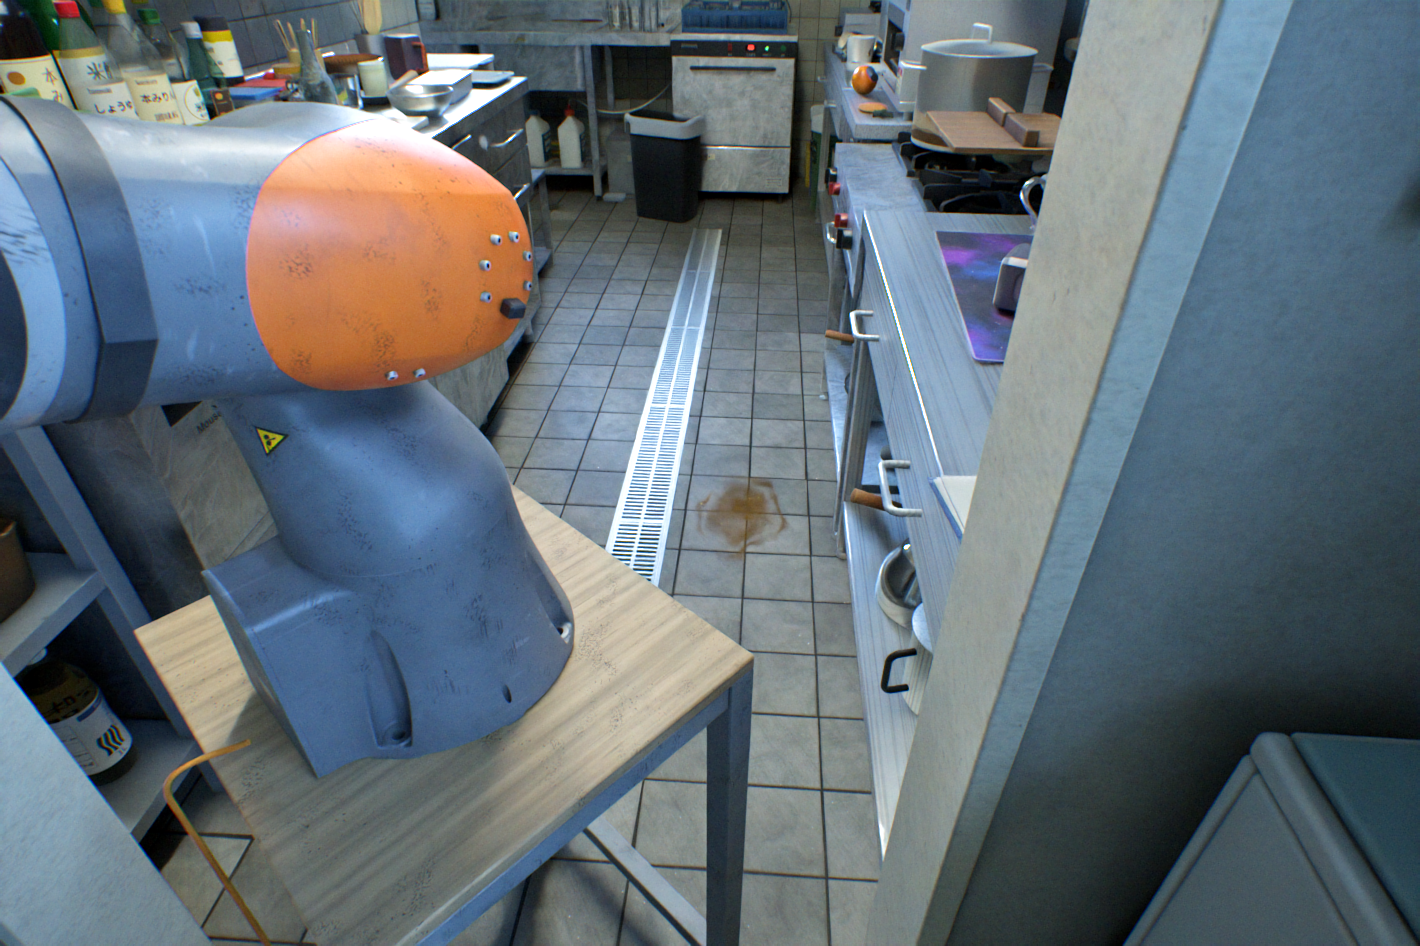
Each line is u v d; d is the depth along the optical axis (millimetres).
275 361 384
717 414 2408
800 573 1823
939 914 640
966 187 1587
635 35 3748
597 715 646
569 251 3590
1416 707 477
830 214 3526
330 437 534
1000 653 484
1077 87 399
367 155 406
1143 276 331
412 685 592
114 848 900
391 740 610
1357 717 486
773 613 1719
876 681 1348
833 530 1953
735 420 2379
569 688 669
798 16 4175
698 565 1845
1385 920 354
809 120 4466
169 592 1158
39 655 1080
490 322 468
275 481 533
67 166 305
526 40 3793
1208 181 308
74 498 1020
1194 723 500
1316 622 444
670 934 1172
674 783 1379
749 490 2086
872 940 886
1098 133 371
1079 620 456
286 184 367
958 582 590
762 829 1308
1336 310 342
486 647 611
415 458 560
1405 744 419
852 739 1454
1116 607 448
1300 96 296
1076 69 401
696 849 1281
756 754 1427
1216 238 328
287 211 365
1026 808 563
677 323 2950
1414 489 390
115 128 333
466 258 434
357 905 520
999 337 996
